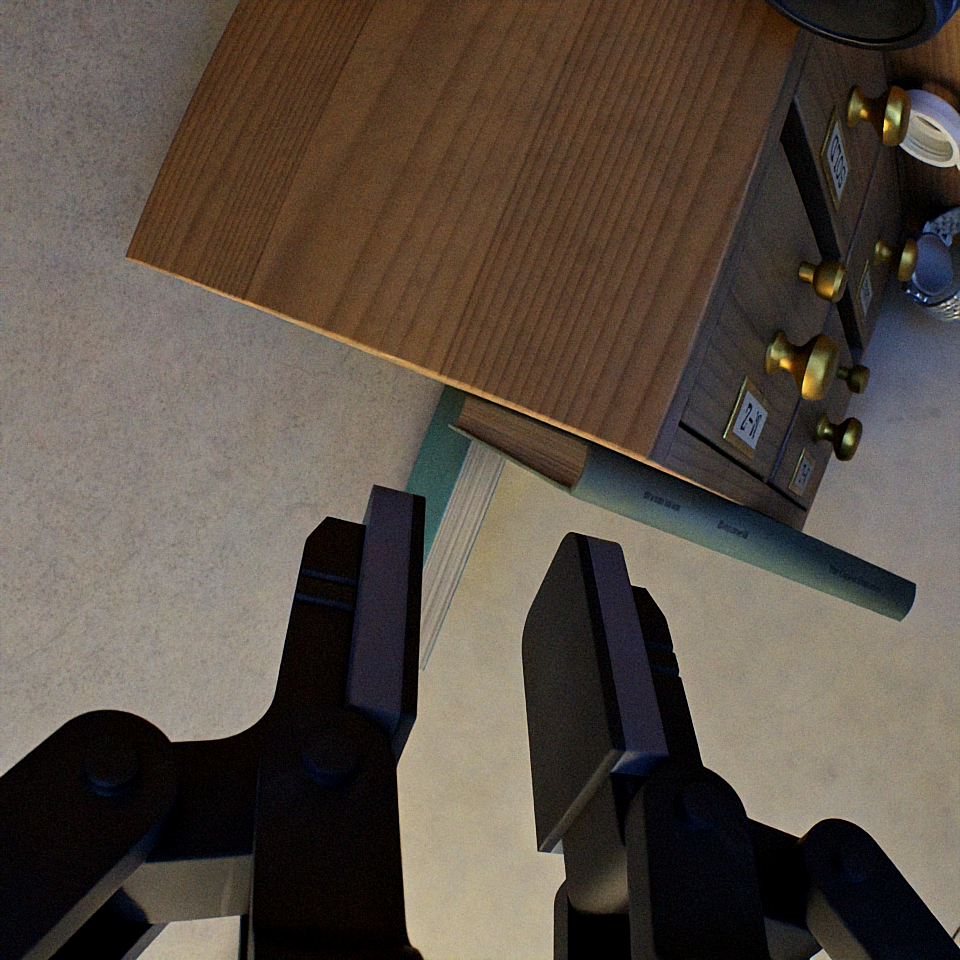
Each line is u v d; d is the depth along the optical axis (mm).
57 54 344
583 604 97
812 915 70
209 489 556
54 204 381
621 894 75
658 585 625
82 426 451
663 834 71
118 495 491
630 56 250
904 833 502
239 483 579
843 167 308
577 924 80
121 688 545
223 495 570
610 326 243
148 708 574
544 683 104
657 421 233
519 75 271
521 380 257
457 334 271
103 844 53
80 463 458
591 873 79
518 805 661
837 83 271
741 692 582
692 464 268
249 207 334
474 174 276
